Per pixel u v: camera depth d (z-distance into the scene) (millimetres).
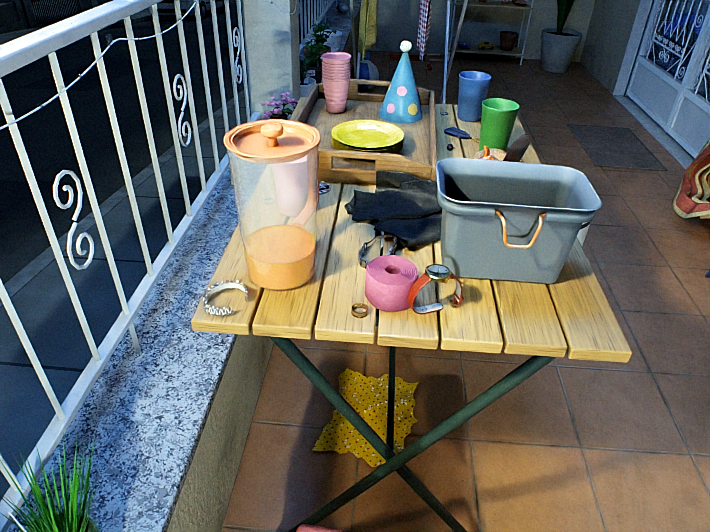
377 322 730
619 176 2746
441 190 685
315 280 752
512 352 666
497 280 762
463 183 770
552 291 745
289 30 1610
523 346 658
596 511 1245
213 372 957
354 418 882
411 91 1215
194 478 985
